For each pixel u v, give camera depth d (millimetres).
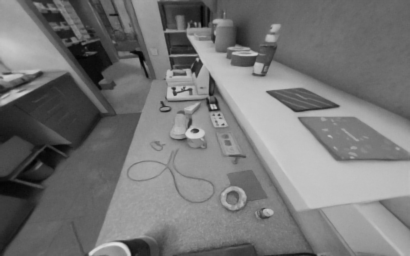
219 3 913
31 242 1056
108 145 1853
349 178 121
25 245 1042
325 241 356
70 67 1699
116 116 2393
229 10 765
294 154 142
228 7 773
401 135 165
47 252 1011
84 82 1864
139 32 1484
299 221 443
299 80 308
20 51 1506
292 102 221
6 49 1477
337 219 263
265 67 305
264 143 155
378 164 132
